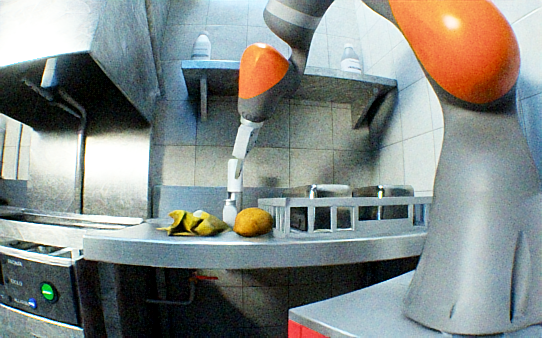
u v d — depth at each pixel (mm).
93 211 1087
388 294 431
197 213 972
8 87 805
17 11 472
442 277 292
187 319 1193
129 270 841
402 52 1070
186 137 1267
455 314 255
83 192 1086
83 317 469
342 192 779
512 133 300
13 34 469
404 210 801
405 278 516
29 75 954
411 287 359
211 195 1249
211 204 1246
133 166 1133
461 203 296
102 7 518
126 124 1141
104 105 1131
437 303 282
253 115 796
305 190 789
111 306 538
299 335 369
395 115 1161
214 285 1229
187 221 736
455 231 296
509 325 207
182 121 1269
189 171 1257
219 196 1254
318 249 591
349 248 601
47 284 443
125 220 1072
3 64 461
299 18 610
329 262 592
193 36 1310
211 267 555
